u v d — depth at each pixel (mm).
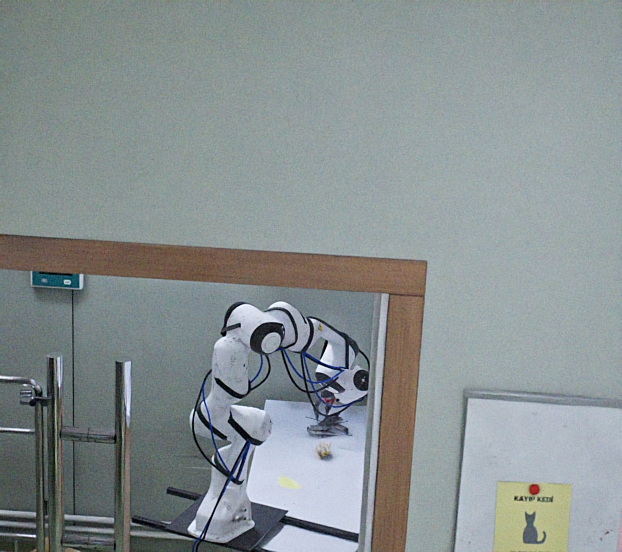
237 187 2628
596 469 2732
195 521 4295
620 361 2685
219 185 2629
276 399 5403
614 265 2627
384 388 2722
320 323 4271
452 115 2559
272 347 4050
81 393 5449
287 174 2614
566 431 2711
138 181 2637
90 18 2548
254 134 2595
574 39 2503
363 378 4335
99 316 5345
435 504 2805
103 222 2667
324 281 2662
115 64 2571
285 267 2658
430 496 2800
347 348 4368
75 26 2554
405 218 2625
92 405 5462
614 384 2701
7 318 5372
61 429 4713
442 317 2681
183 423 5460
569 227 2610
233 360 4071
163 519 5597
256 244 2661
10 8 2552
